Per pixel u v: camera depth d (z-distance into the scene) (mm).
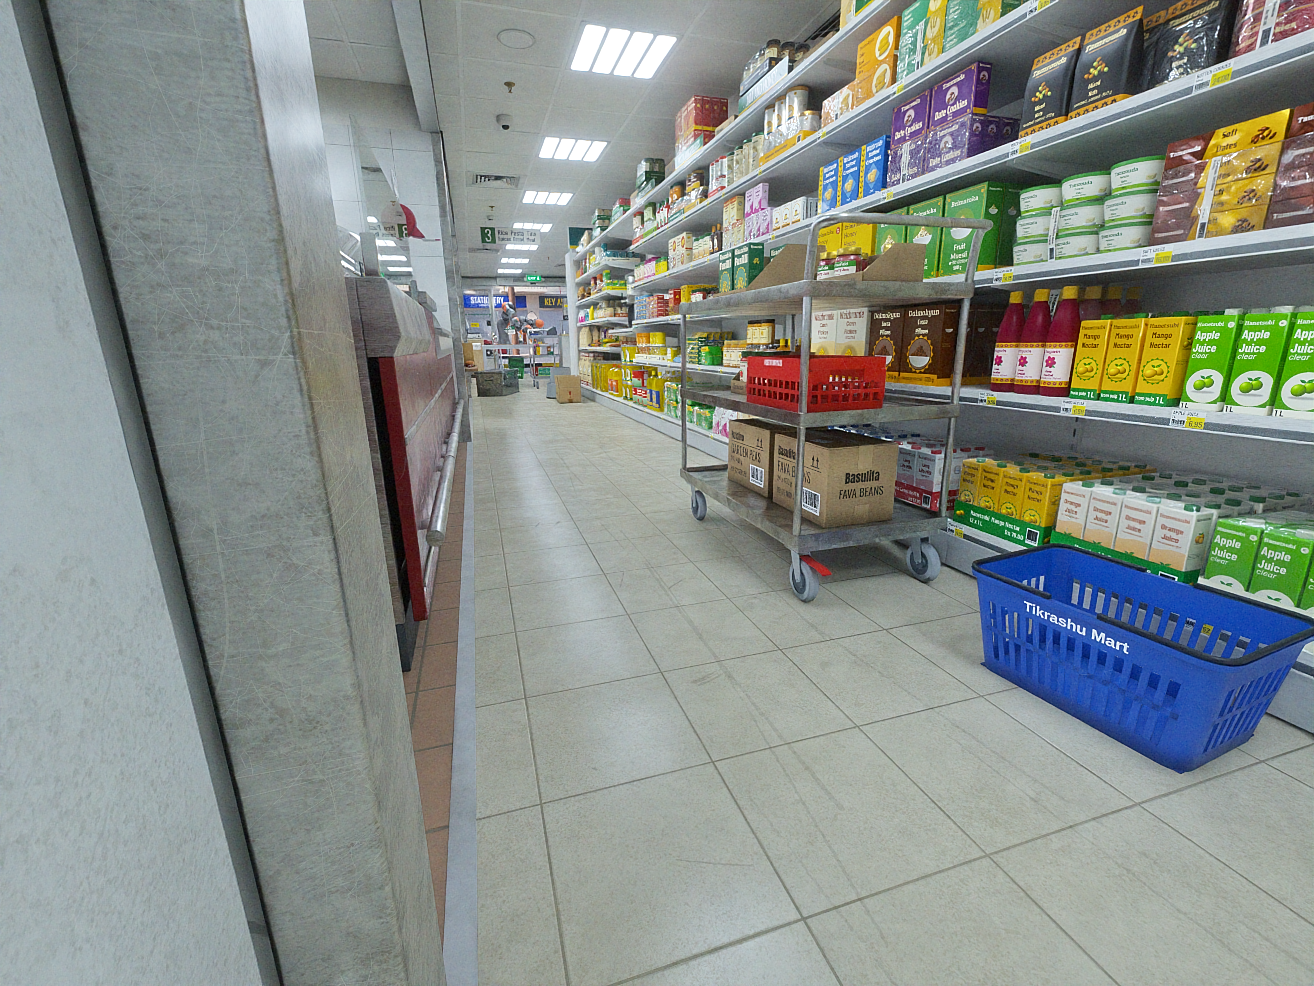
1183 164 1208
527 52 3360
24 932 158
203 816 253
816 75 2464
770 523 1667
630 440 4337
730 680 1258
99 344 213
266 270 234
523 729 1110
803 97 2559
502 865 822
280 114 247
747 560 1940
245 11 216
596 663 1333
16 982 154
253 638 265
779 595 1671
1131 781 958
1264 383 1115
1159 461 1688
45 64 209
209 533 250
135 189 216
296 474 254
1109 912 743
